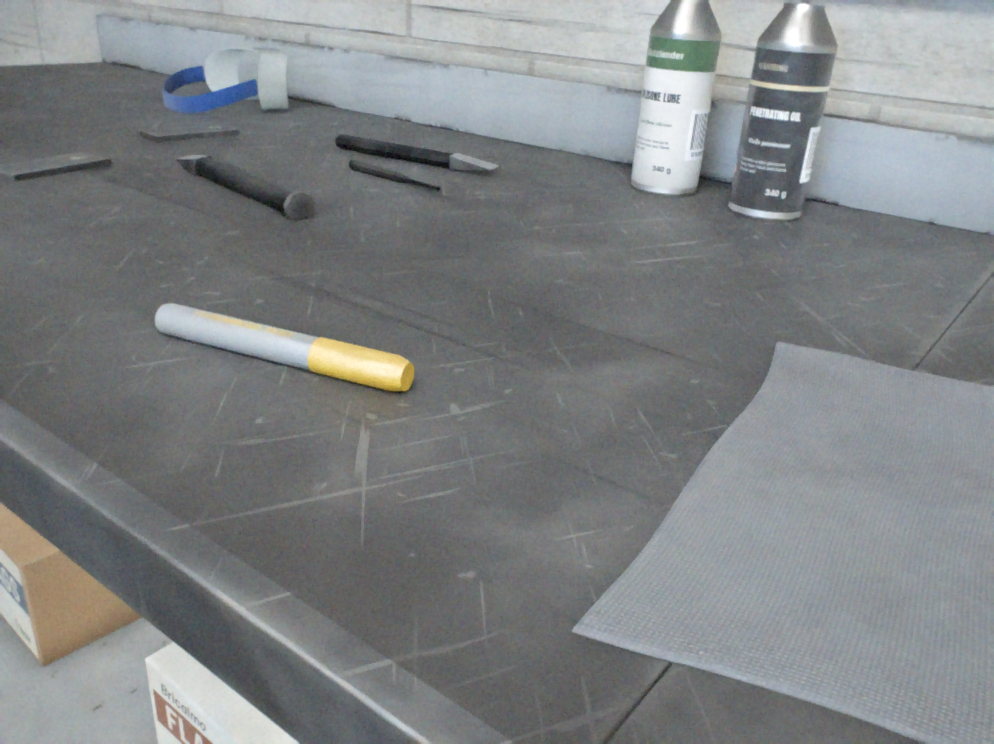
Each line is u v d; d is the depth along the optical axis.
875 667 0.253
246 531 0.297
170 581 0.285
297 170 0.825
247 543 0.291
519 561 0.291
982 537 0.320
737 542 0.306
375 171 0.817
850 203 0.819
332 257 0.584
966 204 0.758
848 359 0.468
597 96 0.950
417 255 0.600
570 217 0.723
